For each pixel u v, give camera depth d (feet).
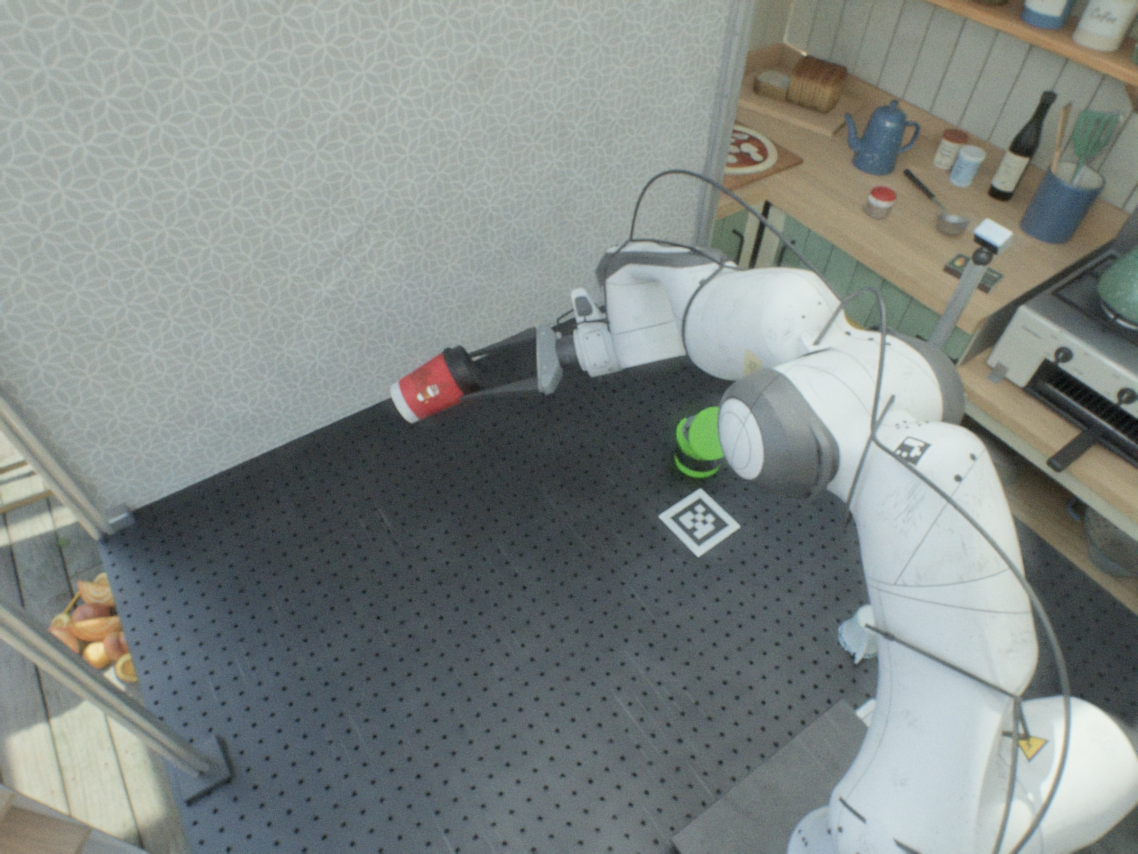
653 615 3.442
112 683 2.298
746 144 6.258
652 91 3.958
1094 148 5.288
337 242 3.441
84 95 2.466
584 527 3.758
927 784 1.633
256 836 2.778
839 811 1.747
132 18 2.404
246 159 2.940
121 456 3.502
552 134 3.759
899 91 6.700
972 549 1.606
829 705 3.175
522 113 3.569
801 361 1.946
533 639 3.348
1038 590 3.571
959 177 6.018
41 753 5.670
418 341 4.166
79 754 5.680
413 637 3.339
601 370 3.440
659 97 4.015
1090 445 4.664
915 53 6.411
